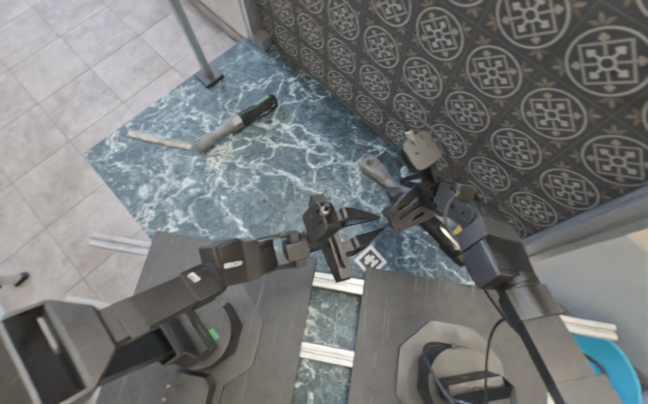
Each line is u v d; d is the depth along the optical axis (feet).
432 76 2.029
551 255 2.129
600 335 2.322
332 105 3.097
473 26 1.608
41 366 0.985
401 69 2.193
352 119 3.044
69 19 6.902
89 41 6.699
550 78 1.502
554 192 1.936
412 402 2.164
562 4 1.274
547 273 4.345
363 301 2.404
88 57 6.566
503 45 1.560
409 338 2.296
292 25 2.828
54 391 0.963
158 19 6.862
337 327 2.461
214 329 2.105
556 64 1.441
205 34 6.710
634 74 1.255
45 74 6.446
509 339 2.305
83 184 5.667
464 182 1.848
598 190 1.710
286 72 3.230
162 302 1.308
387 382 2.230
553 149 1.743
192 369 2.249
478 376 1.871
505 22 1.481
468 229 1.410
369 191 2.810
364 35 2.236
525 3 1.368
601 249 3.376
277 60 3.279
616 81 1.315
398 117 2.590
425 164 1.585
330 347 2.326
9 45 6.699
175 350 1.704
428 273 2.579
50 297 5.059
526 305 1.191
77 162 5.807
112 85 6.334
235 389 2.231
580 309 4.355
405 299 2.403
